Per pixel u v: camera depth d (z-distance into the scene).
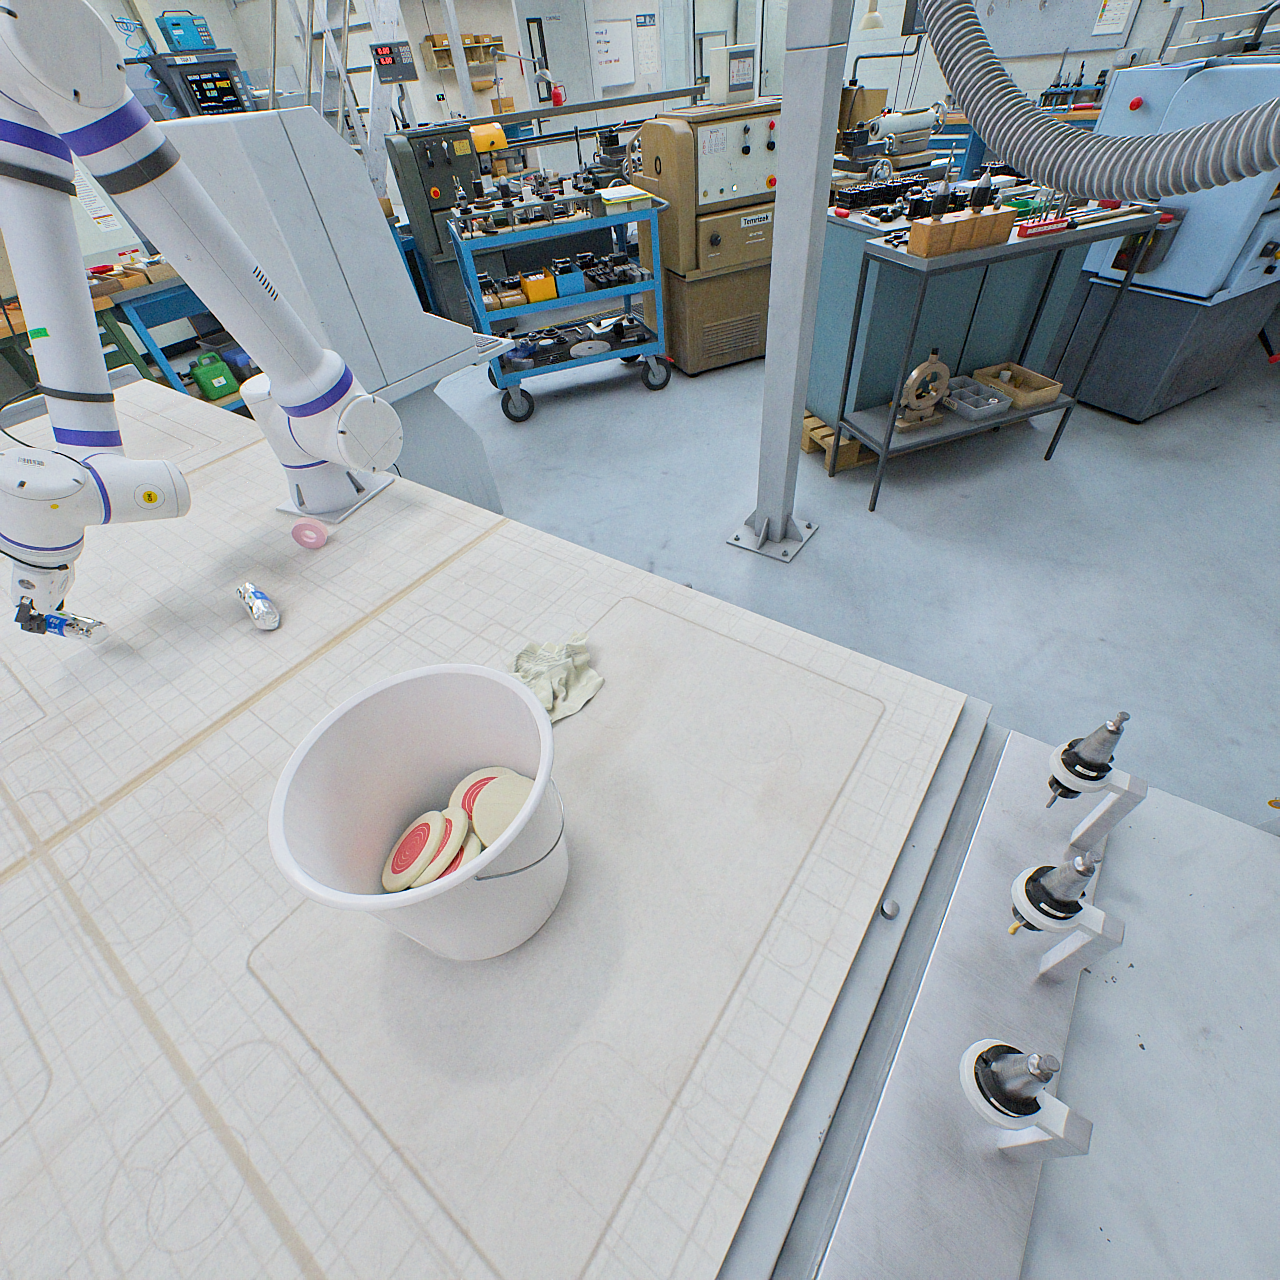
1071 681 1.881
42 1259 0.542
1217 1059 0.622
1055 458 2.798
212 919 0.753
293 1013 0.669
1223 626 1.987
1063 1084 0.619
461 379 4.148
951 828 0.822
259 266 1.001
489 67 9.593
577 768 0.866
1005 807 0.780
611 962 0.678
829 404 2.844
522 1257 0.517
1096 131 2.604
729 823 0.786
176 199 0.869
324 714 0.982
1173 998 0.663
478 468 2.581
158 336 4.846
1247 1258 0.524
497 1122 0.584
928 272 1.945
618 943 0.692
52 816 0.885
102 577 1.327
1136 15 4.448
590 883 0.745
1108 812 0.669
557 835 0.672
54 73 0.722
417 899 0.483
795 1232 0.559
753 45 3.004
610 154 4.356
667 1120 0.574
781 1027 0.620
